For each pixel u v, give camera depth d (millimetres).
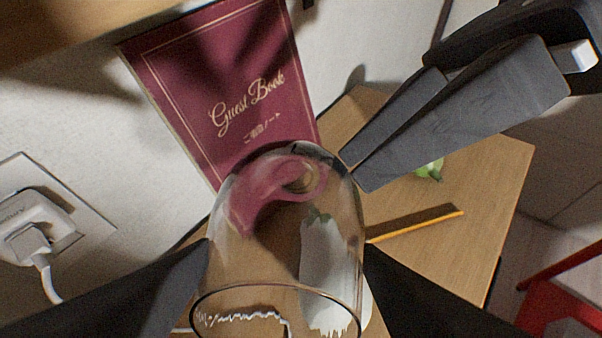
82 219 251
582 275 1057
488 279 318
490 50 112
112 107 234
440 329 59
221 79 275
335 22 446
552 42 101
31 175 204
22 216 187
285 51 327
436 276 324
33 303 256
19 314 250
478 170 424
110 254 300
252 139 328
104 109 230
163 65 231
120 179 270
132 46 211
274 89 331
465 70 118
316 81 482
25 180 203
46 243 182
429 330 63
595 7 84
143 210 309
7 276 228
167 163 306
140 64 218
